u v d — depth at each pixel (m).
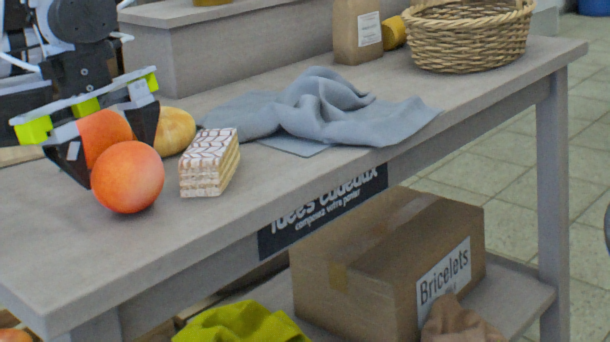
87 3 0.655
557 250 1.415
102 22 0.662
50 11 0.663
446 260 1.343
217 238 0.694
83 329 0.622
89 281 0.606
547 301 1.397
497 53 1.200
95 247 0.665
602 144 2.786
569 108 3.239
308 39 1.360
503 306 1.378
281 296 1.456
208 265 0.743
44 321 0.564
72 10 0.646
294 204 0.775
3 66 0.927
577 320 1.694
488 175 2.555
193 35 1.152
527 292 1.420
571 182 2.457
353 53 1.282
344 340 1.302
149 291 0.688
